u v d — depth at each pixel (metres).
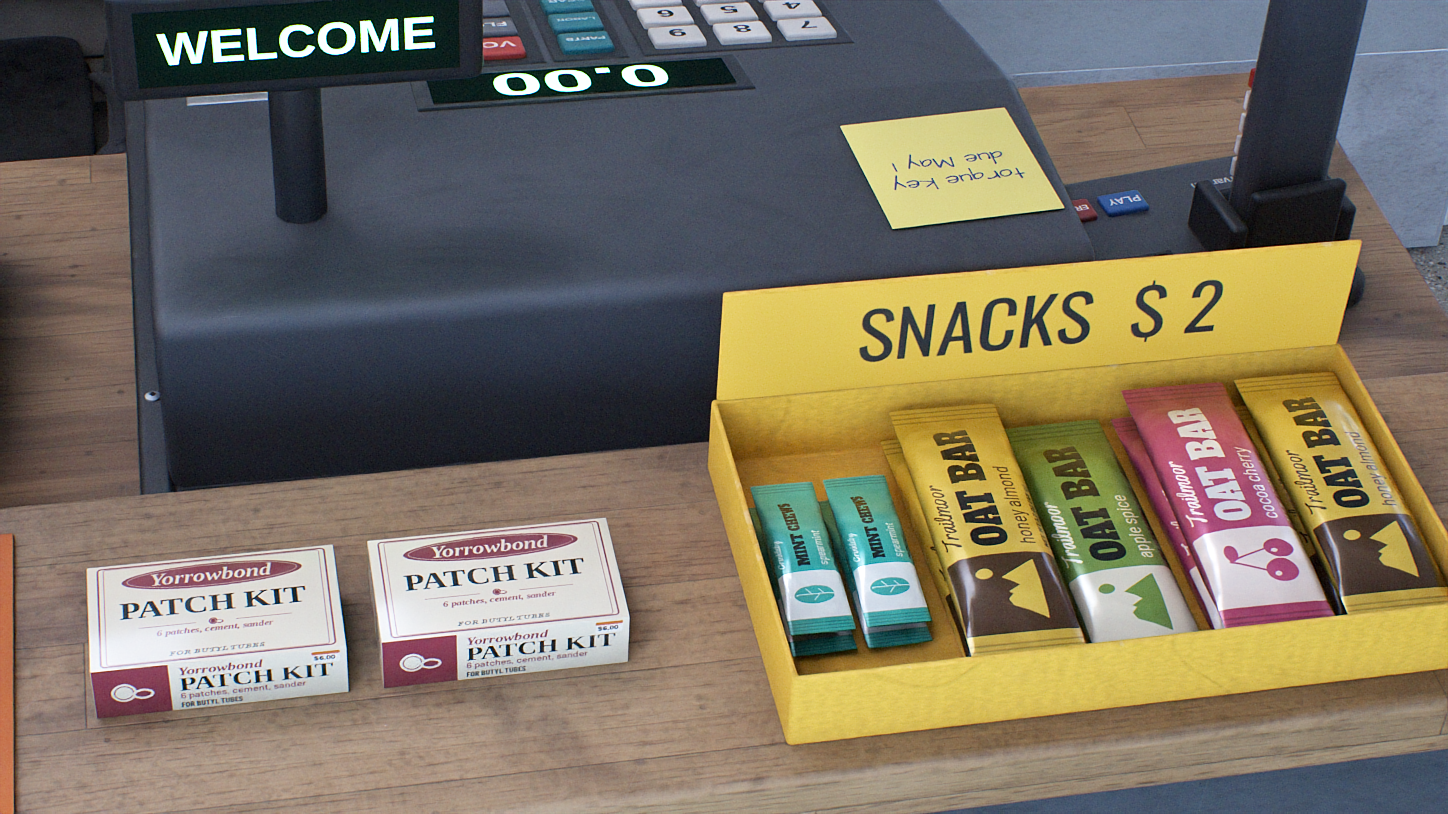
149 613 0.954
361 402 1.103
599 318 1.098
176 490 1.115
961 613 0.968
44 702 0.951
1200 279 1.045
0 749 0.930
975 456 1.024
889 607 0.979
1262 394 1.071
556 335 1.100
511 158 1.156
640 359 1.116
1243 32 2.757
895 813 0.963
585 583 0.976
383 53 1.065
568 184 1.143
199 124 1.170
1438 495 1.069
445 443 1.125
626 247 1.112
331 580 0.971
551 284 1.092
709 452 1.053
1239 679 0.977
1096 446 1.058
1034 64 2.737
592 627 0.964
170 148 1.151
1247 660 0.971
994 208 1.142
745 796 0.941
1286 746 0.982
